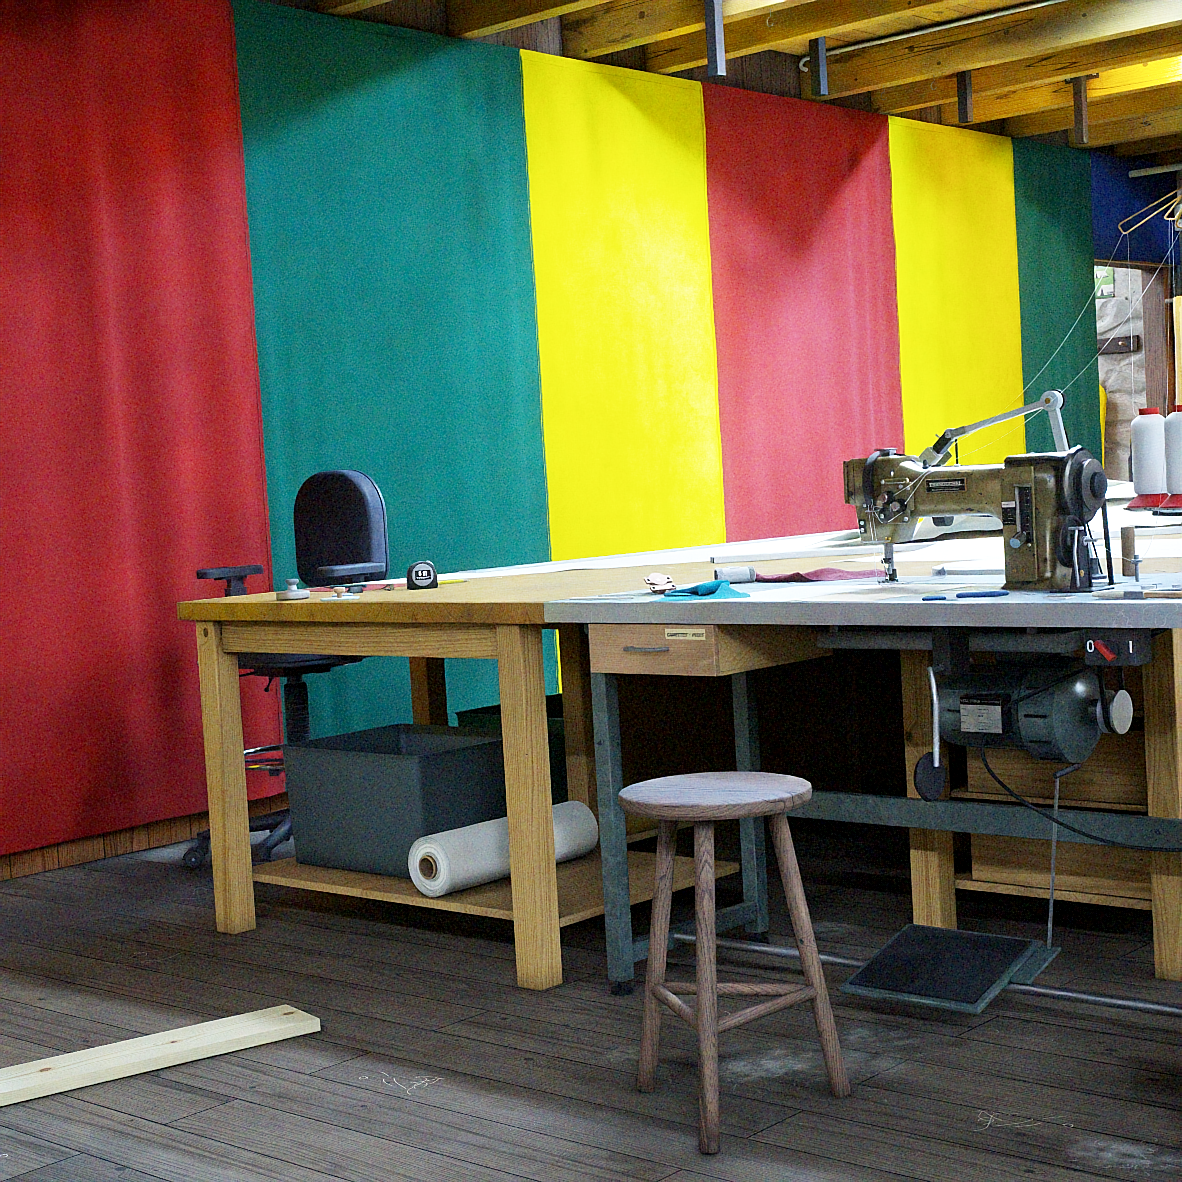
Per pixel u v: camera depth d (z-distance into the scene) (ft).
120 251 19.147
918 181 30.048
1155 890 12.681
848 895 15.665
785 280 27.372
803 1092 10.832
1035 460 11.446
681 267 25.704
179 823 19.882
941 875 13.819
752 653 12.306
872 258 29.067
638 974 13.581
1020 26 25.652
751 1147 10.008
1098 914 14.552
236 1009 13.285
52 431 18.587
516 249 23.354
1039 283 32.793
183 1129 10.827
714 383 26.181
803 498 27.705
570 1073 11.422
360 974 14.039
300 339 20.843
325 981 13.899
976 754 13.771
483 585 15.431
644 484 25.037
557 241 23.850
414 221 22.079
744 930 14.687
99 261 18.858
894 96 29.125
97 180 18.874
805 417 27.729
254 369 20.340
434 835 14.387
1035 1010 12.158
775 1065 11.347
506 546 23.160
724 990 10.772
